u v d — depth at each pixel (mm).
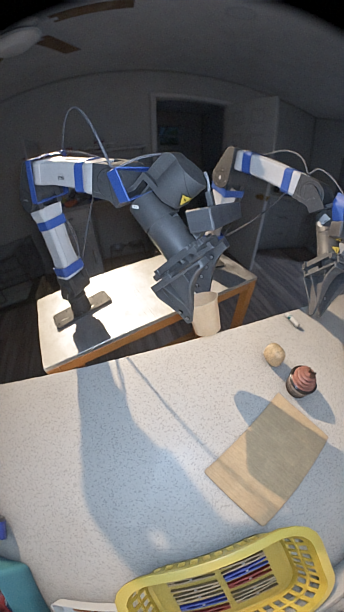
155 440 299
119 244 2328
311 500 195
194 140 3439
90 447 284
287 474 237
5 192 1437
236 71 863
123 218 2251
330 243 273
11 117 840
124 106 1248
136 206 254
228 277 720
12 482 210
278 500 208
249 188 1791
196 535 185
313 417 304
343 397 322
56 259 440
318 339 438
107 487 238
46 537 152
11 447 258
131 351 1530
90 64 631
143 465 268
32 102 826
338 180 1823
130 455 279
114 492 233
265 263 2482
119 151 1637
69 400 343
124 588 78
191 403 346
